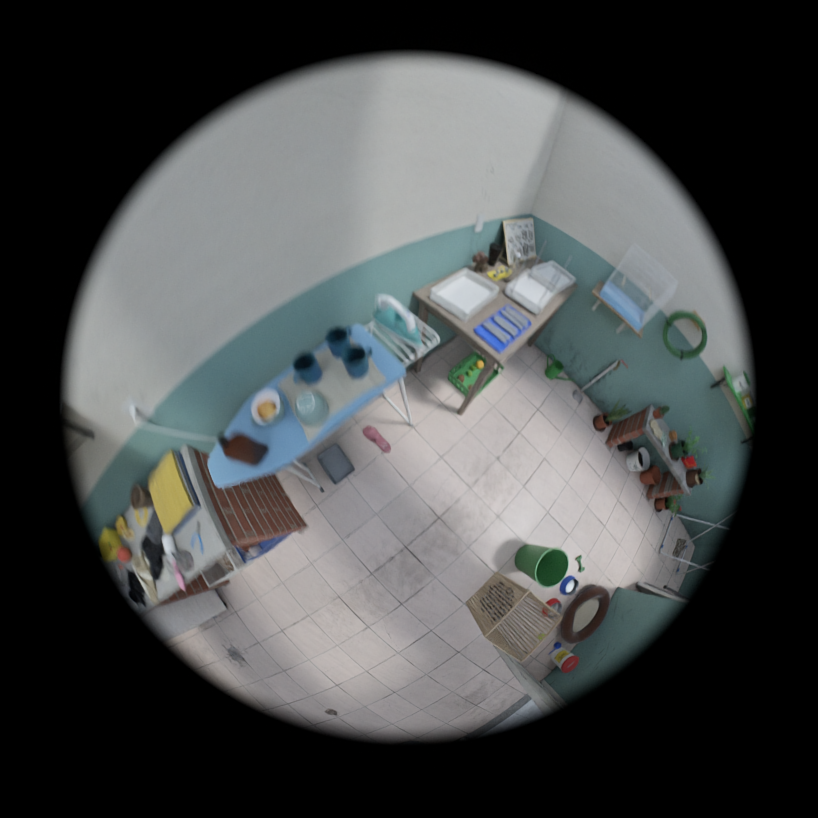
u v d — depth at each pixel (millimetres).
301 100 201
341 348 795
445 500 1419
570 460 1531
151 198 164
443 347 1955
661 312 854
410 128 402
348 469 1489
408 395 1746
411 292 1122
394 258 860
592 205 824
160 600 360
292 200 424
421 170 567
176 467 581
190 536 523
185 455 659
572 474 1481
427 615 1064
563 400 1765
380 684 778
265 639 864
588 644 746
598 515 1319
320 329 886
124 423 394
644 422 1182
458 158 584
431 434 1617
